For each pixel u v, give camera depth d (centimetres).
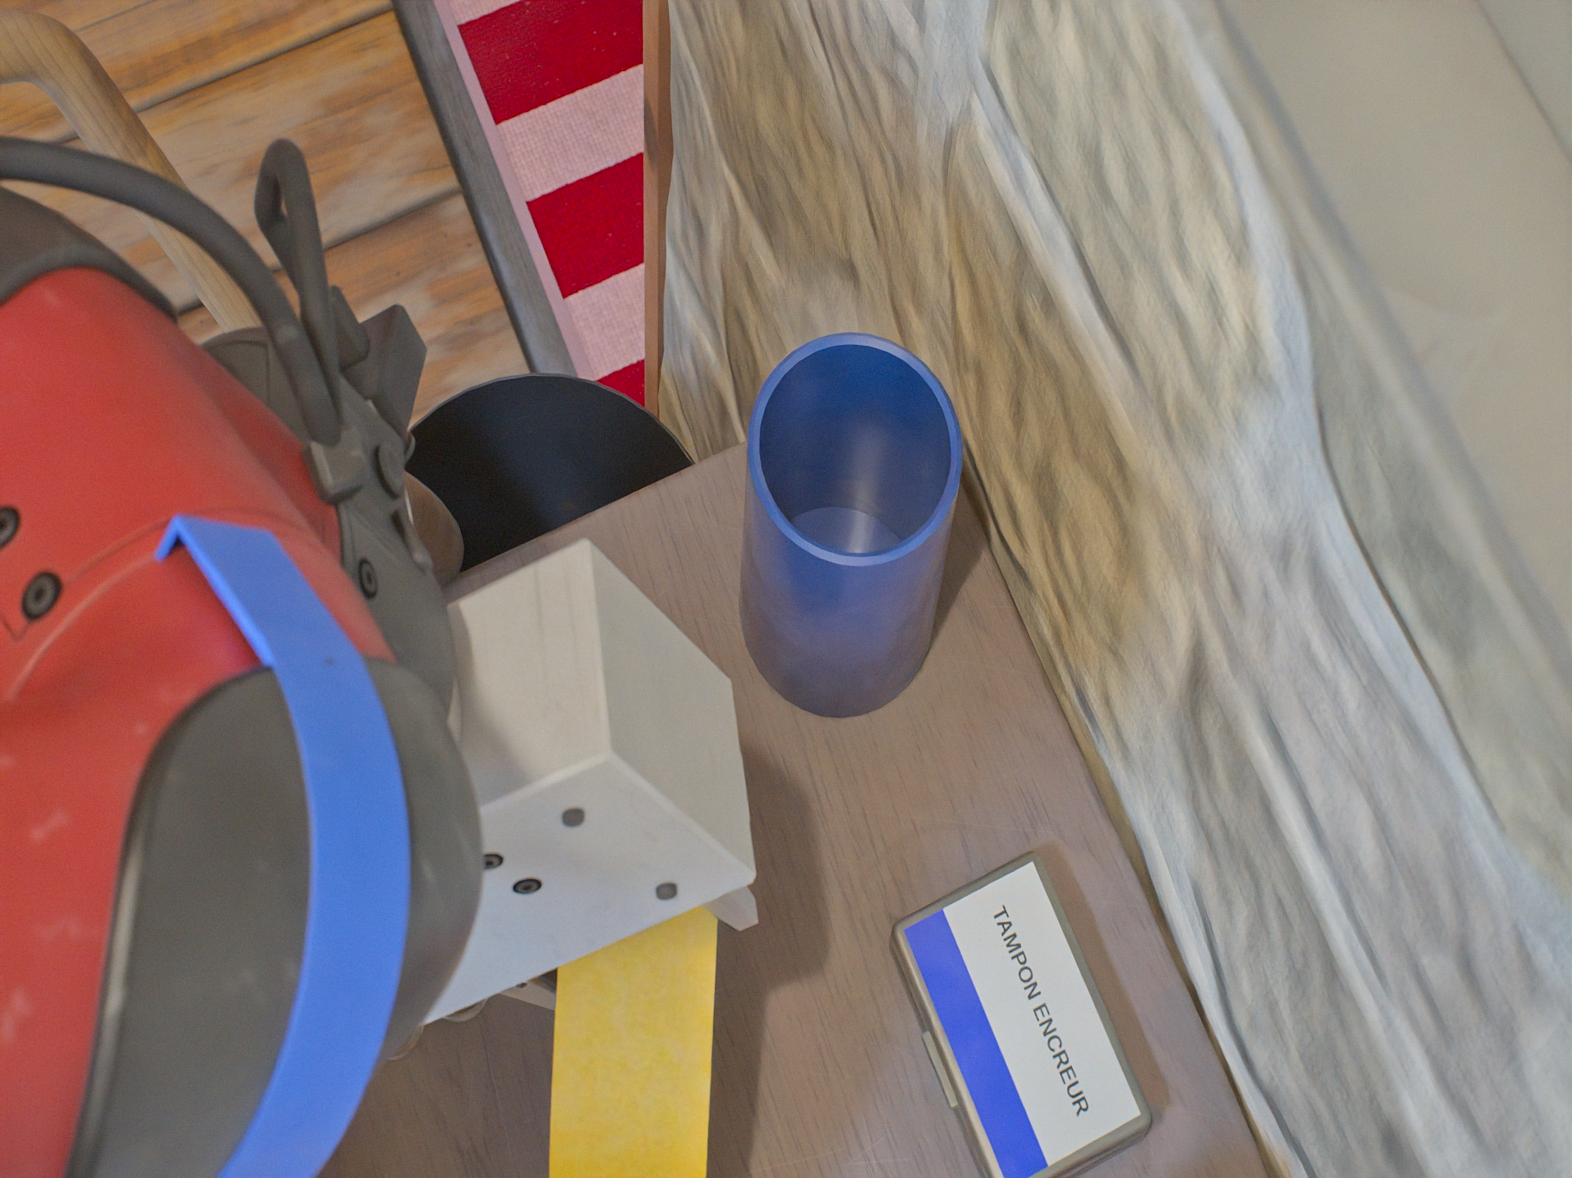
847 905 88.1
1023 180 83.1
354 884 40.8
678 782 64.0
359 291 189.2
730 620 92.4
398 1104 84.5
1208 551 77.6
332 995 40.7
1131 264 76.7
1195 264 72.3
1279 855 78.3
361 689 42.5
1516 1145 69.0
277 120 195.2
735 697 91.1
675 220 132.4
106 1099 37.1
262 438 54.5
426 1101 84.6
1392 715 68.6
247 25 198.7
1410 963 72.1
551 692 61.9
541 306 189.3
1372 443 63.8
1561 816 61.5
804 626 86.2
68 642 42.5
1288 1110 83.7
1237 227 69.3
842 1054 85.9
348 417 61.2
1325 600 70.0
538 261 190.5
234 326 111.8
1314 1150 82.8
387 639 57.8
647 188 133.9
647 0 122.2
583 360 187.1
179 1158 39.1
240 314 111.3
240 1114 40.0
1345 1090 78.7
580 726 61.1
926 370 85.2
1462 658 62.9
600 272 190.3
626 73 197.9
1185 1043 86.6
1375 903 73.2
